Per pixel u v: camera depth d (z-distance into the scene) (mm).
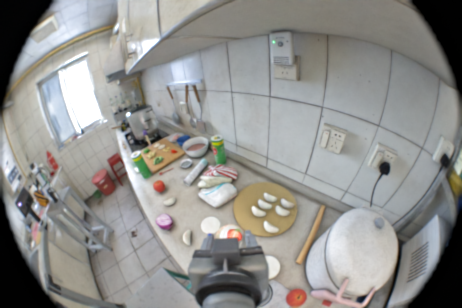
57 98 814
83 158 1386
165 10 189
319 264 240
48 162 822
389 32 64
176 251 424
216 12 164
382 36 95
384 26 60
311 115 423
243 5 141
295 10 142
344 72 275
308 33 279
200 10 148
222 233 238
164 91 1122
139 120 1011
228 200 606
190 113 979
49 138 798
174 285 392
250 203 585
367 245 173
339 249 206
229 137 803
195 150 923
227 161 856
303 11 138
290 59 322
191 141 983
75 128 1236
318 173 507
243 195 624
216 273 107
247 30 308
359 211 263
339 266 176
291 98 445
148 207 599
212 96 724
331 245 230
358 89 269
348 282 136
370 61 198
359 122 310
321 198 527
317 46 287
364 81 243
